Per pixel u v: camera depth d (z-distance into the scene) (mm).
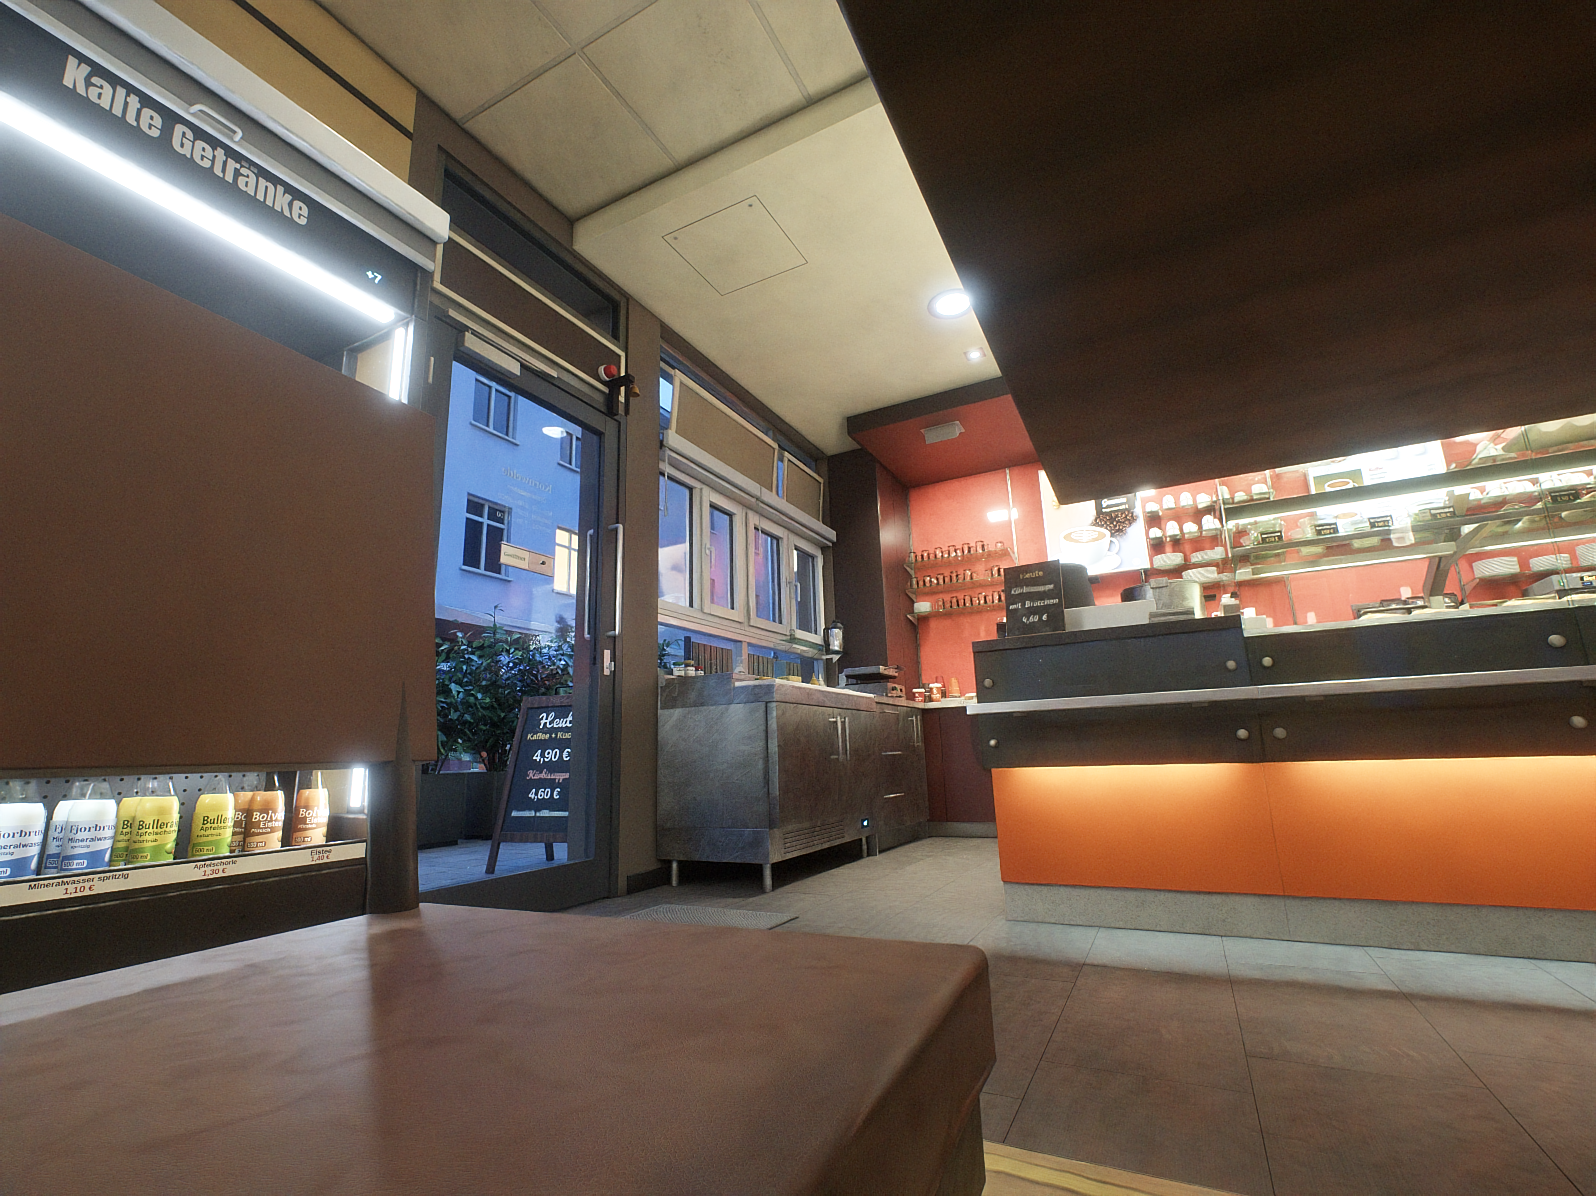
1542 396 352
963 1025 310
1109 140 195
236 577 456
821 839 3481
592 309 3766
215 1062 247
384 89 2557
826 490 5678
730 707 3261
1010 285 255
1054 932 2235
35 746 356
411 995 314
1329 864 2031
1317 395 343
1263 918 2096
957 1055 293
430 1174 175
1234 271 251
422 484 610
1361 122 192
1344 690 1868
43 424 387
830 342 4175
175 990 333
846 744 3644
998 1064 1307
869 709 4108
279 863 1439
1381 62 175
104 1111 214
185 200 1488
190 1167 181
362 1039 264
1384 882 1969
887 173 2974
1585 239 241
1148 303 268
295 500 504
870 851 4060
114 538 403
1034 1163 991
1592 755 1739
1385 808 1995
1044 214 222
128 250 1623
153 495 425
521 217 3100
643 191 3179
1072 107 185
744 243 3351
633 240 3309
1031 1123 1097
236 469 472
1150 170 206
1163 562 4913
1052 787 2407
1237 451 406
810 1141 184
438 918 474
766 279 3608
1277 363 313
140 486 421
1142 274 251
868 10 159
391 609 554
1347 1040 1363
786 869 3666
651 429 3704
